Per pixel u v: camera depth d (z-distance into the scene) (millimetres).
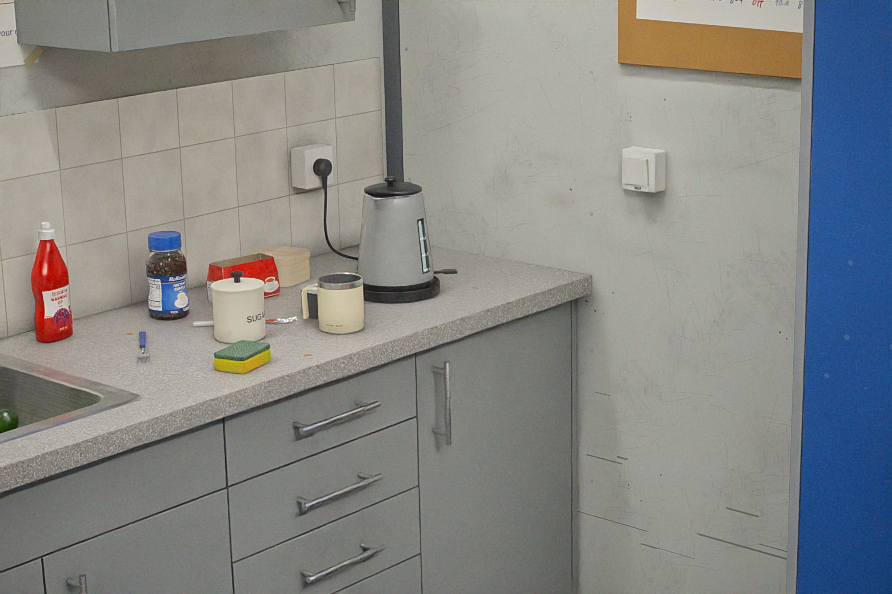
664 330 3649
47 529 2786
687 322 3605
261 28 3325
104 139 3450
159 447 2937
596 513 3876
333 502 3281
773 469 3538
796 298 2844
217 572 3083
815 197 2782
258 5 3310
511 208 3858
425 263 3552
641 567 3822
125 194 3510
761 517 3582
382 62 4022
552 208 3781
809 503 2909
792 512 2935
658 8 3472
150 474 2931
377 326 3366
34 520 2764
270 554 3176
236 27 3277
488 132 3857
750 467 3575
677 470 3702
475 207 3928
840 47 2698
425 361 3416
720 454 3618
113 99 3451
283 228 3853
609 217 3683
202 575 3057
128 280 3550
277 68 3781
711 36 3405
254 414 3091
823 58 2721
